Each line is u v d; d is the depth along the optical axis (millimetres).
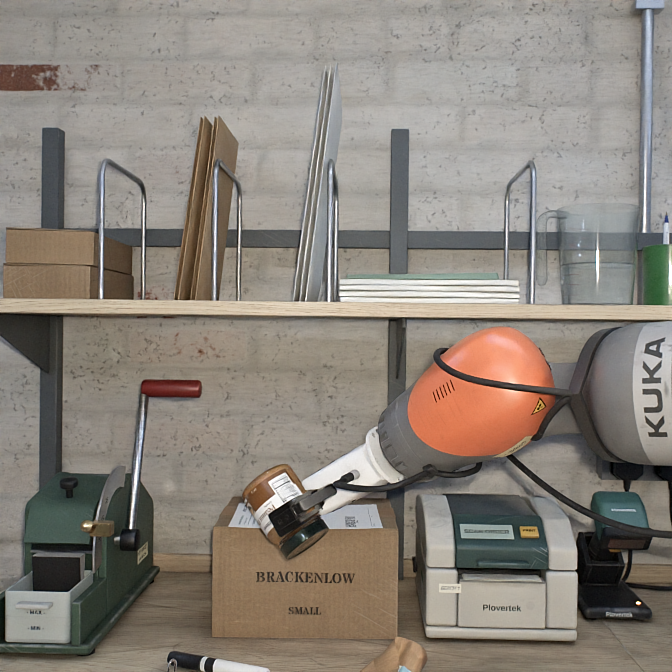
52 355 1428
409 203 1446
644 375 739
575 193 1438
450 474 903
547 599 1126
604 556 1287
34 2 1469
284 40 1454
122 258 1331
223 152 1233
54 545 1163
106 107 1466
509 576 1140
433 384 877
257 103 1459
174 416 1470
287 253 1457
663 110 1434
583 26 1436
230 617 1141
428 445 886
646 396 735
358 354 1454
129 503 1207
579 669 1048
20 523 1479
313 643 1124
